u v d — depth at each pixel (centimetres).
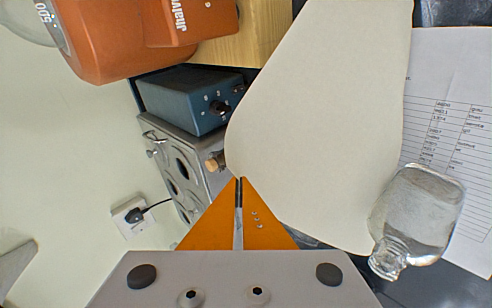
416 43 20.0
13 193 47.0
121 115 57.0
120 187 62.1
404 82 19.9
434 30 18.7
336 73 19.6
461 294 27.7
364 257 37.5
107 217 62.0
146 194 68.0
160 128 40.6
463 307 28.3
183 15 19.6
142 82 42.2
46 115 47.1
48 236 53.7
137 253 5.9
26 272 52.5
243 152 19.4
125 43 22.9
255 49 25.2
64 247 56.8
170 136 37.6
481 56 17.4
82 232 58.7
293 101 20.2
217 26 22.0
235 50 27.6
